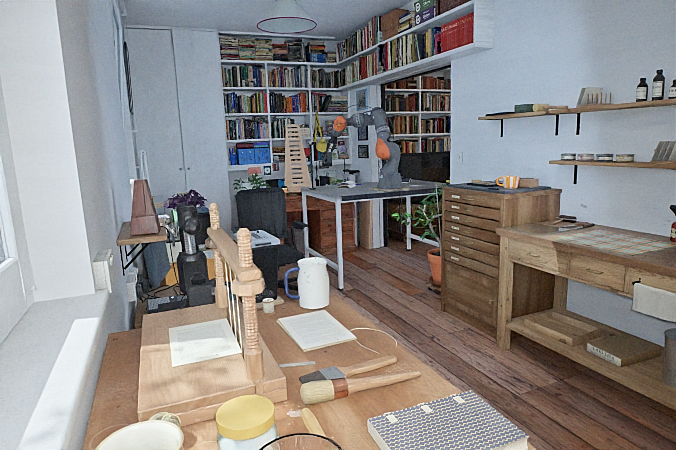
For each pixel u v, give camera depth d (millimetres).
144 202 1772
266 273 3031
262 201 4221
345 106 5948
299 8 3693
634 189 2483
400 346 989
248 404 619
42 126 967
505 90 3314
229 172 5634
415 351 2857
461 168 3895
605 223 2673
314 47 5586
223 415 595
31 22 928
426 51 3895
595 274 2141
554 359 2670
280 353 978
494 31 3348
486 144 3569
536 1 2959
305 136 5723
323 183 5764
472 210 3031
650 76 2331
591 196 2743
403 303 3715
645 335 2507
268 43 5356
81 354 740
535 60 3025
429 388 815
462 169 3884
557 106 2738
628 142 2486
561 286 2933
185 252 1472
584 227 2623
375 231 5662
